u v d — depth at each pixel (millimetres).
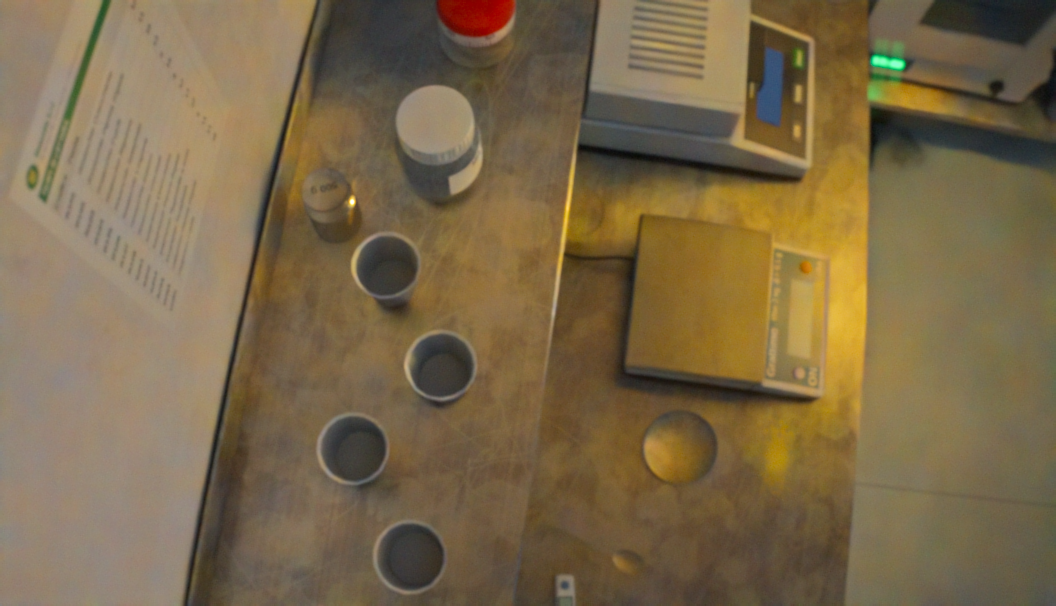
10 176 353
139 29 445
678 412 1151
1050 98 2074
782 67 1219
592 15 790
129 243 476
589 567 1110
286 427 698
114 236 457
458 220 740
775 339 1136
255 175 671
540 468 1140
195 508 635
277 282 727
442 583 670
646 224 1146
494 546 677
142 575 549
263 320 719
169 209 522
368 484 688
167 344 549
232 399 668
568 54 779
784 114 1204
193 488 627
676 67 1116
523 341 716
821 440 1150
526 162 753
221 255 624
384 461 649
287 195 737
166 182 512
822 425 1155
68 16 375
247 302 681
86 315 439
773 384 1123
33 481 403
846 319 1190
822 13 1308
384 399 704
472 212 742
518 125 762
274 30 658
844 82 1279
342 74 773
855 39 1298
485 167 752
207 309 611
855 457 1144
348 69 775
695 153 1211
